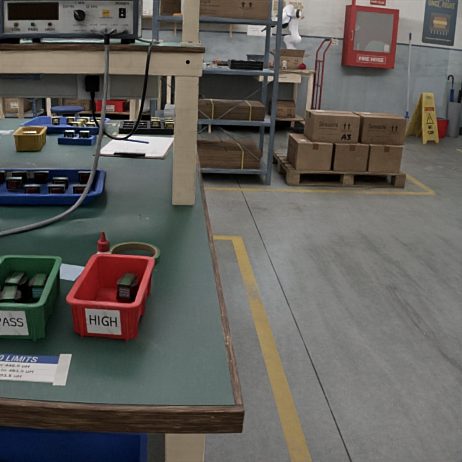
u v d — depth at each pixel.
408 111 6.617
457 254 2.753
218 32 6.220
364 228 3.127
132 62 1.039
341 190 3.914
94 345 0.612
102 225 1.004
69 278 0.778
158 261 0.850
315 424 1.472
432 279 2.447
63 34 1.026
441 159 5.164
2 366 0.556
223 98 6.473
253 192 3.781
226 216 3.260
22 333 0.609
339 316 2.104
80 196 1.085
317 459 1.329
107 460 1.179
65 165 1.437
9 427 1.146
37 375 0.547
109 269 0.744
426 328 2.004
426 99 5.965
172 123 1.934
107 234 0.960
